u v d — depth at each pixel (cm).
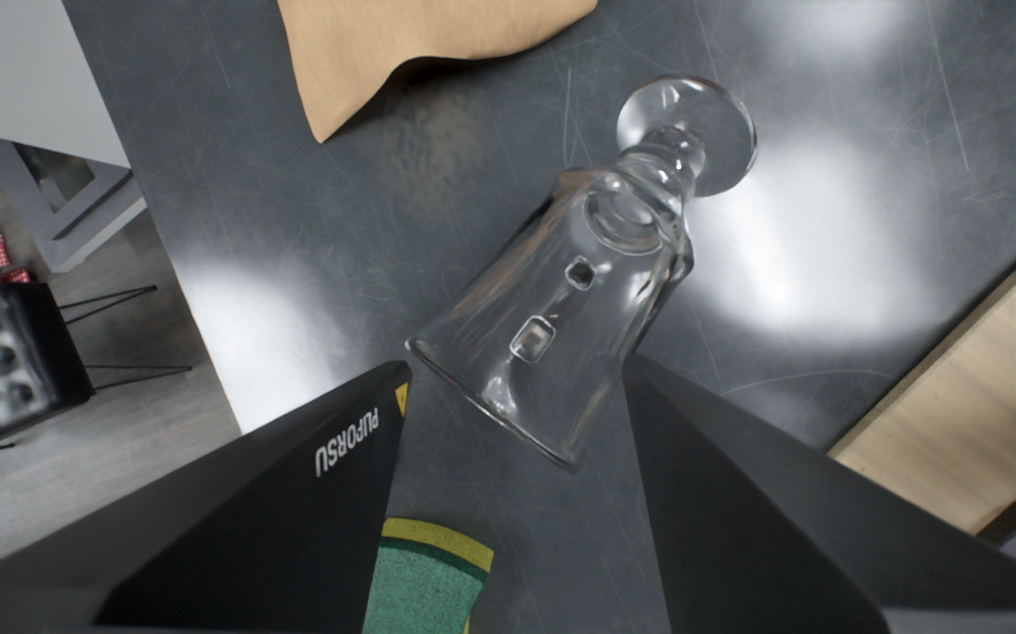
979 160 18.4
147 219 147.7
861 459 19.7
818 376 20.4
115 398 158.4
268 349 25.6
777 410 20.9
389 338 24.1
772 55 19.4
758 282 20.5
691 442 7.5
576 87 21.0
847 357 20.1
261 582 6.1
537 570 24.1
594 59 20.7
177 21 24.3
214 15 23.9
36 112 81.1
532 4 18.4
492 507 24.1
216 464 6.6
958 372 18.6
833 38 18.9
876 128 19.0
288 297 24.9
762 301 20.5
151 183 25.7
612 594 23.4
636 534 22.8
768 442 6.6
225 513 5.5
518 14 18.4
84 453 163.9
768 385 20.9
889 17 18.4
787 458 6.0
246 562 5.8
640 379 11.0
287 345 25.3
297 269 24.7
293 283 24.8
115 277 152.6
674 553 8.7
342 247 24.0
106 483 163.6
